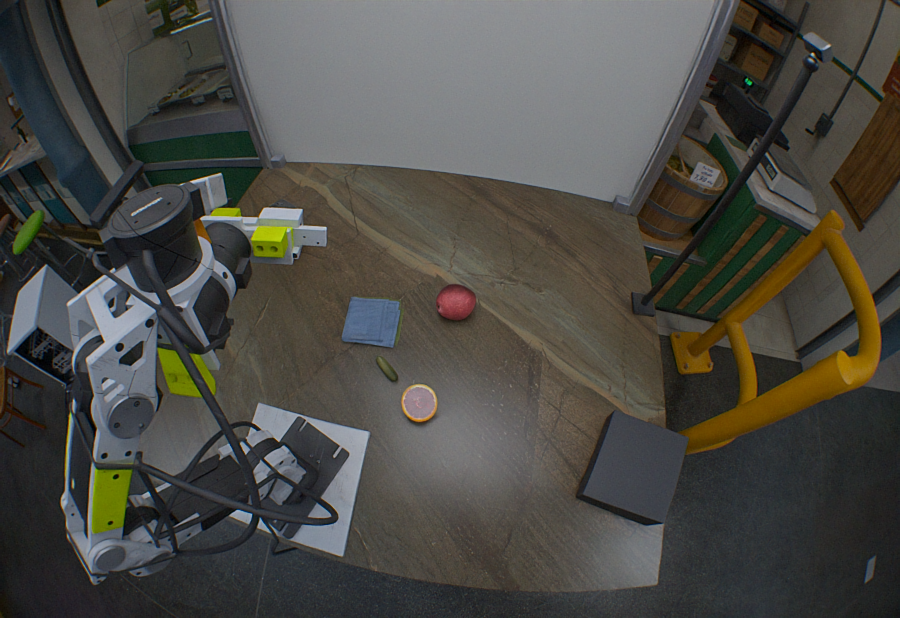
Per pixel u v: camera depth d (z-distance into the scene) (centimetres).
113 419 15.0
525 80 71.0
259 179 98.6
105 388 14.8
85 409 13.8
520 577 50.2
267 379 66.8
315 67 72.7
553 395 68.1
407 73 73.6
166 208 15.9
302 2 56.0
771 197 90.7
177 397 62.6
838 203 123.4
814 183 144.9
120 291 17.5
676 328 164.5
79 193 94.3
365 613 97.1
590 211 95.5
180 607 82.9
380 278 80.4
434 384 68.5
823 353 135.6
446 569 50.9
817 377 43.6
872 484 103.1
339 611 96.4
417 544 53.0
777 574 92.1
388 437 62.8
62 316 103.6
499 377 69.7
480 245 86.6
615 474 54.4
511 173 97.1
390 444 62.1
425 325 74.9
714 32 43.5
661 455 54.6
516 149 89.5
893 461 106.4
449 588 104.7
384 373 67.6
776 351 159.3
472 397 67.4
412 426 64.1
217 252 24.9
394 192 95.4
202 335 20.9
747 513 113.3
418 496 57.5
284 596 96.7
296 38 64.8
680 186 104.9
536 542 53.6
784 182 85.6
